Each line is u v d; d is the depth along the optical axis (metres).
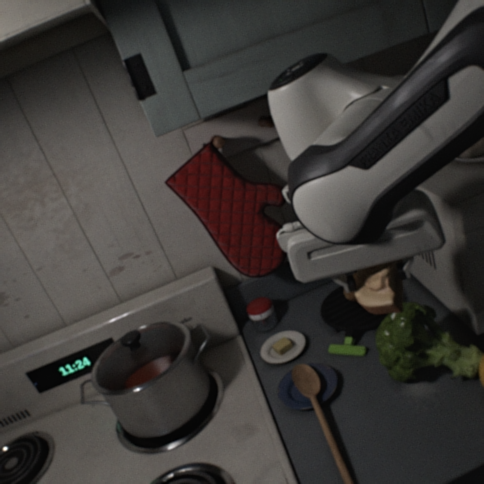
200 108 0.657
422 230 0.558
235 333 1.097
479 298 0.776
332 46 0.663
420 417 0.721
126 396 0.821
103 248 1.032
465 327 0.858
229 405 0.906
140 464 0.842
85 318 1.081
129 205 1.010
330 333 0.987
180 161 1.000
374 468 0.671
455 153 0.291
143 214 1.024
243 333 1.098
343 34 0.660
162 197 1.019
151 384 0.812
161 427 0.855
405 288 1.031
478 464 0.614
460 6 0.256
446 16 0.680
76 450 0.931
